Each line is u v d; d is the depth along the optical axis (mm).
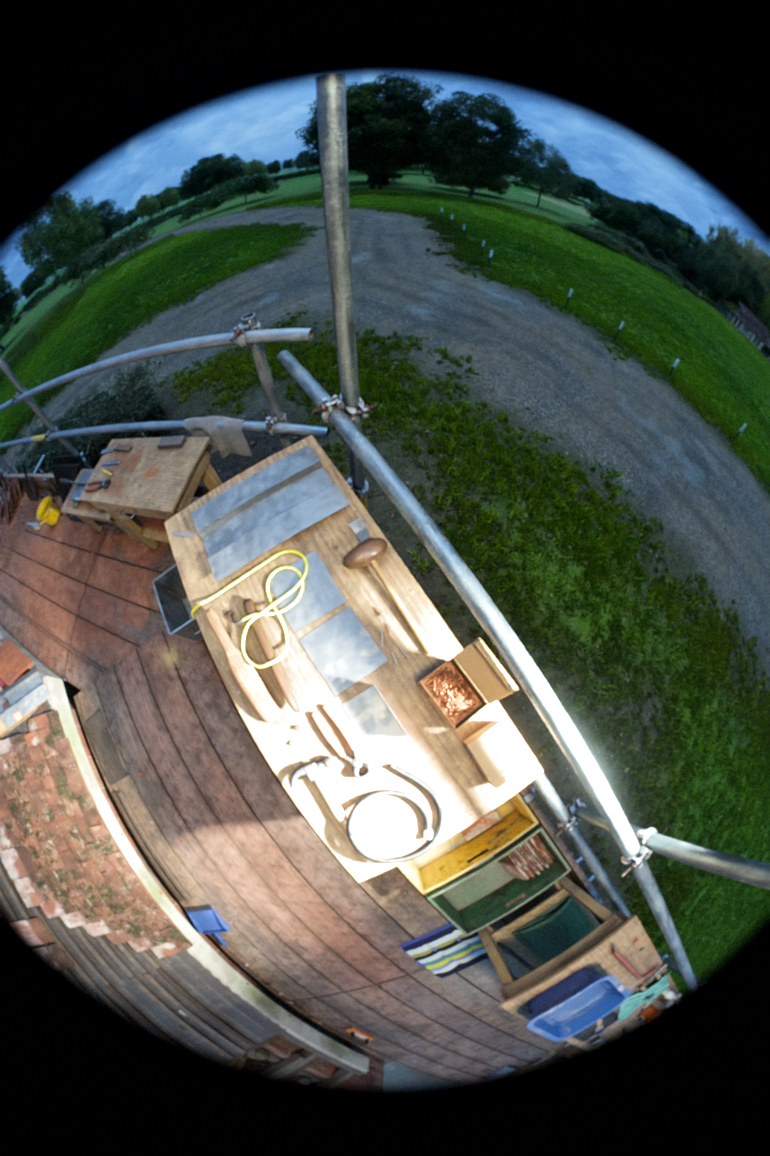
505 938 985
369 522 1053
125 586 1810
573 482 5002
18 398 969
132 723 1541
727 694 3843
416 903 1264
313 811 786
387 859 719
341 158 230
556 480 5005
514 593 4389
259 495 1057
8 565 1827
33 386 7250
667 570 4567
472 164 13677
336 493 1052
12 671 1106
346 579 996
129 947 559
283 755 837
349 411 896
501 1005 423
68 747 1108
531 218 16250
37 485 2085
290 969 1015
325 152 211
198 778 1474
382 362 5888
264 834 1393
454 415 5332
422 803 800
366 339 6142
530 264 8866
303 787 809
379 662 922
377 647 935
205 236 12831
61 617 1720
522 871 1184
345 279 522
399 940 1158
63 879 580
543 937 922
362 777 801
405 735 860
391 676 913
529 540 4649
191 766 1493
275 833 1399
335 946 1127
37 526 1896
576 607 4367
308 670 914
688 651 4104
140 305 8253
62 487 1786
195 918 1105
